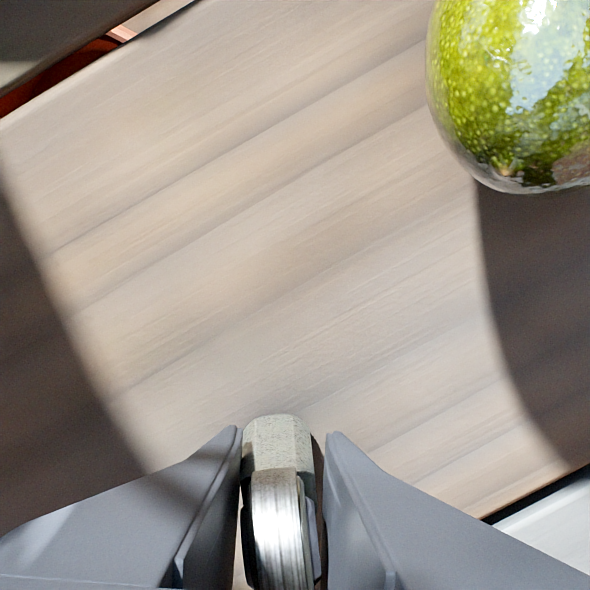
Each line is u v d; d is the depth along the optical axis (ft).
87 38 0.540
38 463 0.613
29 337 0.589
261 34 0.541
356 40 0.544
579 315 0.596
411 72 0.550
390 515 0.404
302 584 0.473
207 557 0.410
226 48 0.543
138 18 2.506
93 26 0.537
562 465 0.626
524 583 0.331
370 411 0.610
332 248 0.579
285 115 0.555
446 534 0.382
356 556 0.410
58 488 0.619
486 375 0.605
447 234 0.578
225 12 0.537
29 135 0.553
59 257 0.575
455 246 0.581
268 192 0.568
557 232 0.580
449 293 0.589
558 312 0.595
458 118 0.431
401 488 0.447
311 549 0.485
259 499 0.483
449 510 0.415
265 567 0.470
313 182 0.567
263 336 0.593
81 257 0.575
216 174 0.563
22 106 0.554
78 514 0.378
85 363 0.595
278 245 0.577
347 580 0.432
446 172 0.567
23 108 0.552
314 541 0.487
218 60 0.545
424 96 0.554
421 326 0.595
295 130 0.558
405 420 0.612
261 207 0.570
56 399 0.601
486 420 0.614
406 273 0.584
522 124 0.413
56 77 2.517
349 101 0.554
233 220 0.572
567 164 0.421
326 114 0.555
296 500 0.481
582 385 0.610
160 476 0.442
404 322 0.593
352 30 0.542
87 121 0.552
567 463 0.625
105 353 0.593
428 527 0.390
